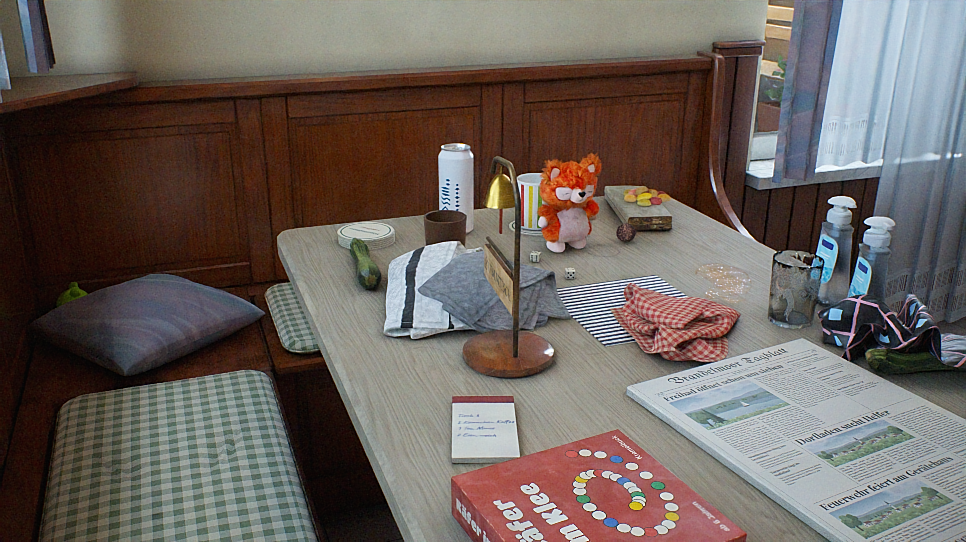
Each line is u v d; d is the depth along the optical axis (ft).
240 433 5.069
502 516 2.699
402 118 7.452
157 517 4.330
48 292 6.935
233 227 7.265
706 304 4.348
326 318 4.406
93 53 6.694
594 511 2.723
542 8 7.777
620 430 3.439
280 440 5.035
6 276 5.785
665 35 8.274
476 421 3.449
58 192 6.720
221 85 6.786
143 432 5.065
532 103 7.812
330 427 6.609
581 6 7.894
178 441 4.974
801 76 8.190
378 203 7.622
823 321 4.211
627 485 2.850
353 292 4.718
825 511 2.903
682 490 2.825
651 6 8.126
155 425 5.138
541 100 7.804
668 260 5.180
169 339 6.000
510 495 2.798
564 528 2.646
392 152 7.510
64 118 6.554
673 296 4.667
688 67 8.105
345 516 6.968
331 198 7.465
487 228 5.715
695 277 4.932
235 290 7.352
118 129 6.710
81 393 5.736
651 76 8.094
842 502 2.948
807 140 8.356
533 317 4.320
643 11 8.115
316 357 6.221
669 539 2.600
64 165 6.670
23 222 6.723
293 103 7.083
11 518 4.531
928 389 3.749
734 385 3.694
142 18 6.726
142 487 4.562
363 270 4.701
